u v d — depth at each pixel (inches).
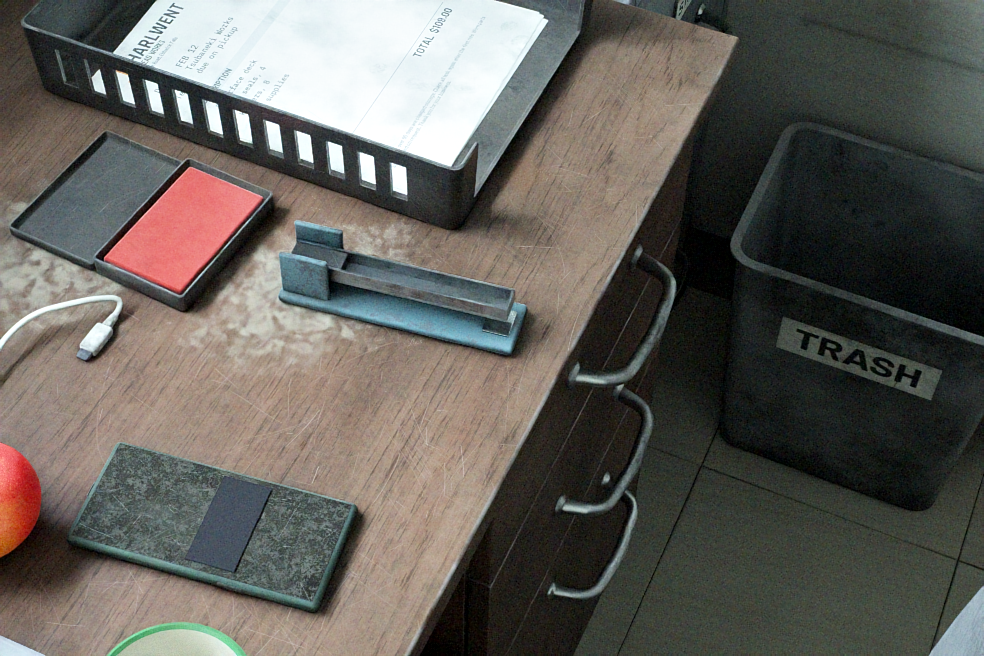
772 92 70.84
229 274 42.43
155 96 46.46
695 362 78.29
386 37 48.38
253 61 47.54
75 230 43.14
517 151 45.68
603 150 45.80
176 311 41.57
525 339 41.27
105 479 37.65
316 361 40.64
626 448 61.02
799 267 75.27
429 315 41.24
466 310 40.58
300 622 35.89
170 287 41.39
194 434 39.10
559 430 47.27
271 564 36.36
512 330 41.00
